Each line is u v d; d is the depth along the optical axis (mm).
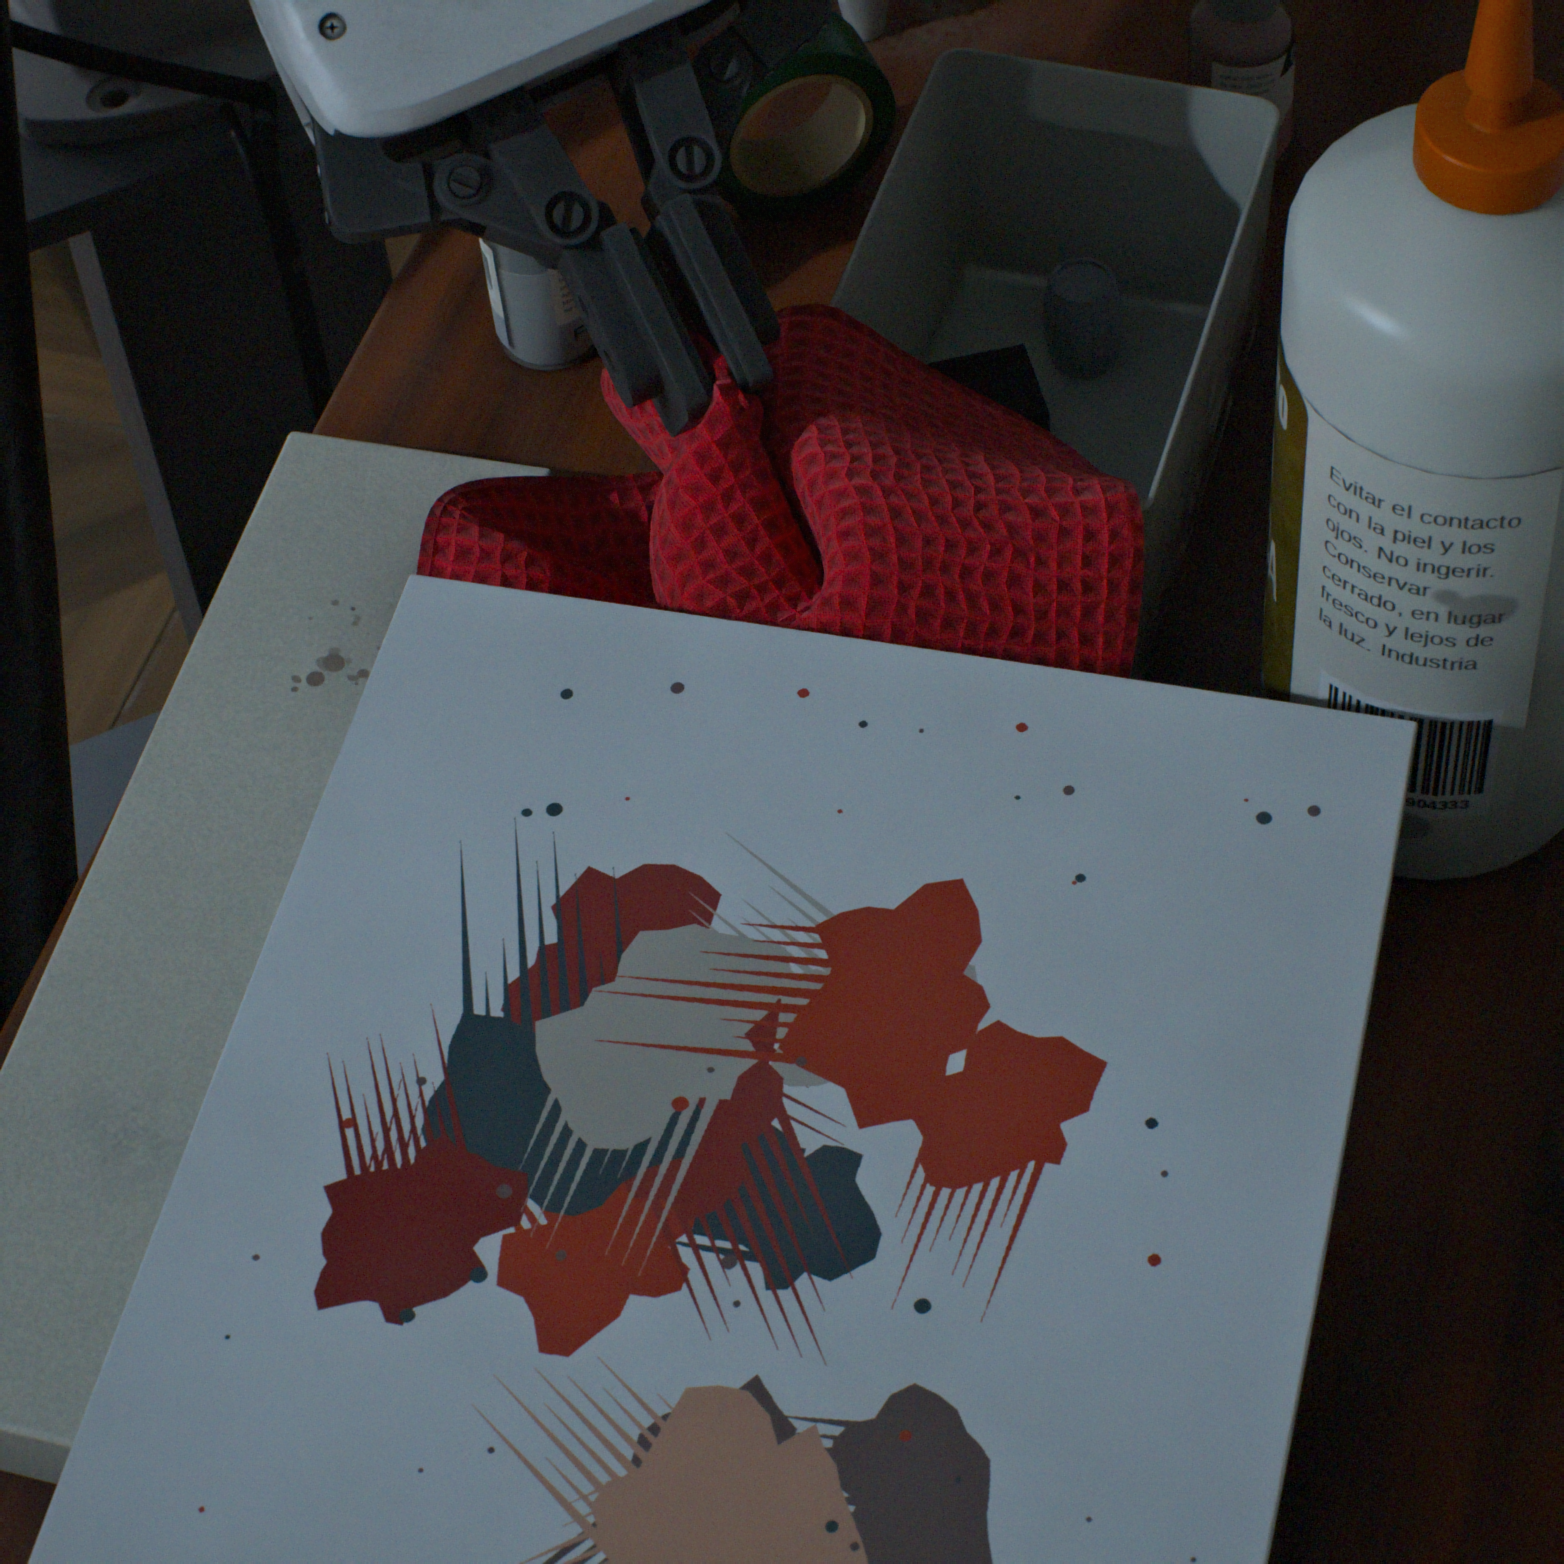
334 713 731
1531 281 593
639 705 642
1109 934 605
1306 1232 567
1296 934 602
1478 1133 675
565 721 641
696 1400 556
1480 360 593
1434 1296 654
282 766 723
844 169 833
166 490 1288
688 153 690
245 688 736
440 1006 605
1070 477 696
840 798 626
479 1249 576
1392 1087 683
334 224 687
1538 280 593
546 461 798
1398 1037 690
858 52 811
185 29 1035
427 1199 582
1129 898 609
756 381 688
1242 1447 545
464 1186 583
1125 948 603
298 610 748
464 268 838
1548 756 685
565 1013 603
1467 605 640
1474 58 580
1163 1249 567
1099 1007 596
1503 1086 681
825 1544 540
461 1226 579
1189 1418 548
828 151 836
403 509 764
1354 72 859
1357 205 607
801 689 642
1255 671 747
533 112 684
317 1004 607
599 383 811
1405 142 609
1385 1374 645
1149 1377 553
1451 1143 674
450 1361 564
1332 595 656
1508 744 675
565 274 701
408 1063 599
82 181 1025
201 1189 586
